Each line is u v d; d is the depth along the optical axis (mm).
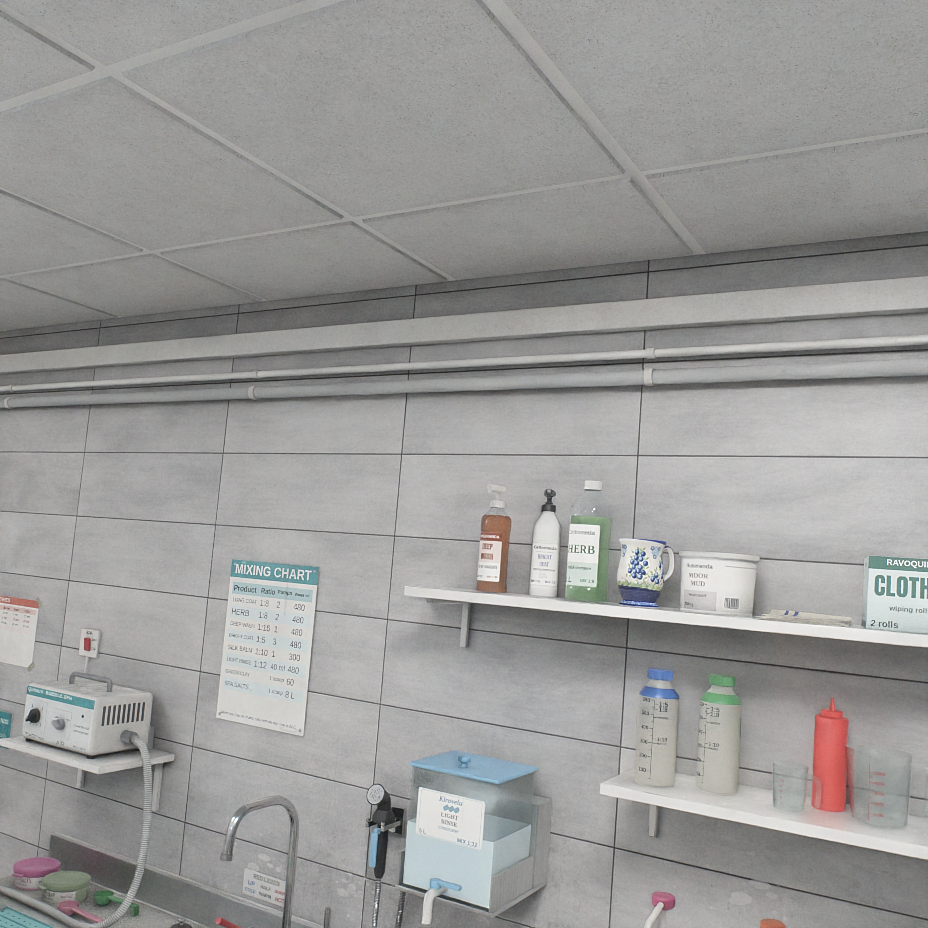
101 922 2188
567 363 2005
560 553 1954
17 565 2906
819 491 1703
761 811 1505
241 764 2325
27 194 1817
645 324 1890
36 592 2838
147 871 2414
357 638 2193
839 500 1682
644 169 1497
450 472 2121
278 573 2340
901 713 1584
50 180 1736
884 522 1639
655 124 1345
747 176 1491
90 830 2576
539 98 1298
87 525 2755
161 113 1430
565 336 2016
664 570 1833
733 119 1311
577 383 1936
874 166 1418
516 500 2024
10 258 2257
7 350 3090
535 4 1080
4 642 2886
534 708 1937
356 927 2088
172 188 1733
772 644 1709
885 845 1386
